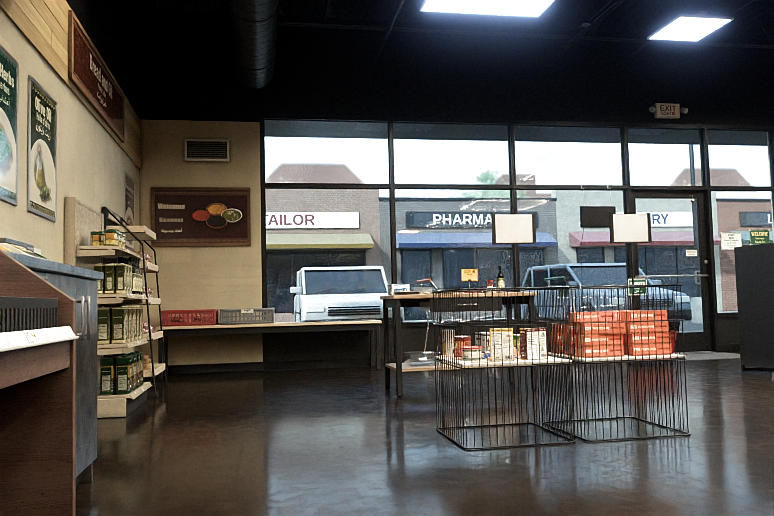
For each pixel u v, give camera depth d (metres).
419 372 7.334
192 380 7.089
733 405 4.620
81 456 2.720
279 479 2.942
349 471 3.053
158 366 6.594
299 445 3.649
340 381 6.657
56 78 4.636
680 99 9.166
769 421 4.005
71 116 5.001
